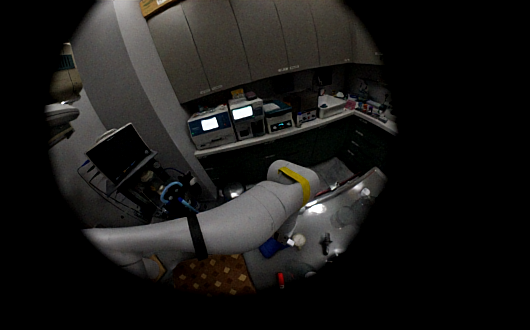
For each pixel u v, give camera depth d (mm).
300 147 1036
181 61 872
